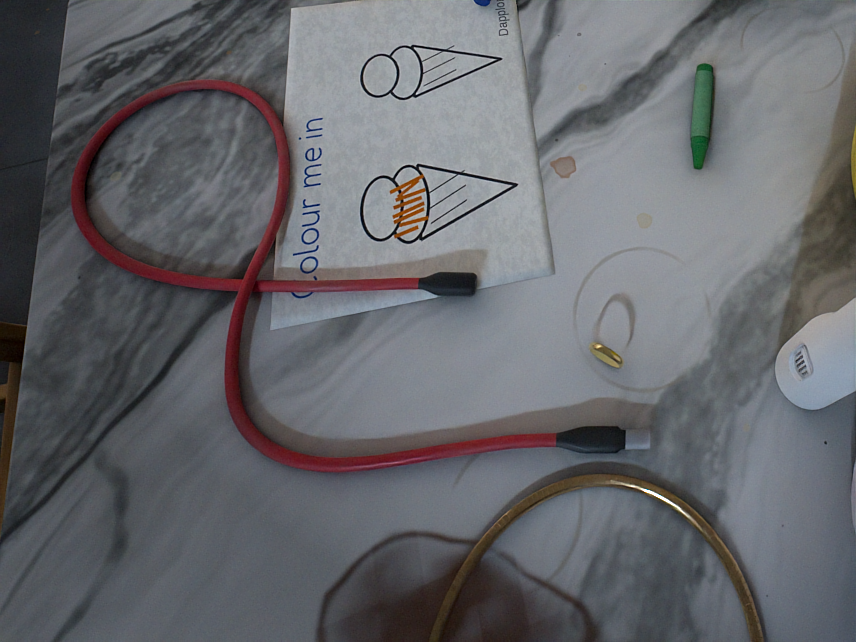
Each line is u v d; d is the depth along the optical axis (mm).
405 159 446
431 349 387
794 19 537
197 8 493
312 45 485
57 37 1285
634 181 452
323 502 345
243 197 423
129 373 367
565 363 390
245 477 348
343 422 364
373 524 342
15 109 1203
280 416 363
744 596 338
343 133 451
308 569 330
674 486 363
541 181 446
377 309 396
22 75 1238
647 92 490
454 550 340
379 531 341
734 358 399
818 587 345
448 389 377
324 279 402
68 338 374
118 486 341
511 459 362
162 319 383
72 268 393
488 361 387
